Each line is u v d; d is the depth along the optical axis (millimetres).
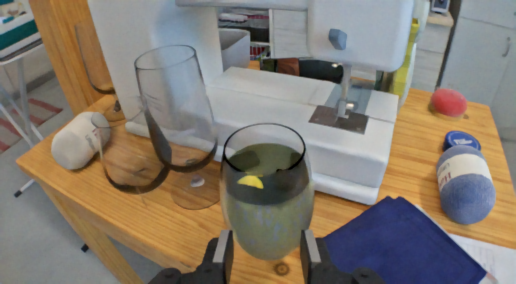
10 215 1232
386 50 236
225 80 448
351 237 300
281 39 1620
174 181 389
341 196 338
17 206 1281
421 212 319
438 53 1288
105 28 343
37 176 404
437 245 280
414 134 446
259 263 291
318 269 137
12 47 554
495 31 1207
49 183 390
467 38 1298
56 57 534
